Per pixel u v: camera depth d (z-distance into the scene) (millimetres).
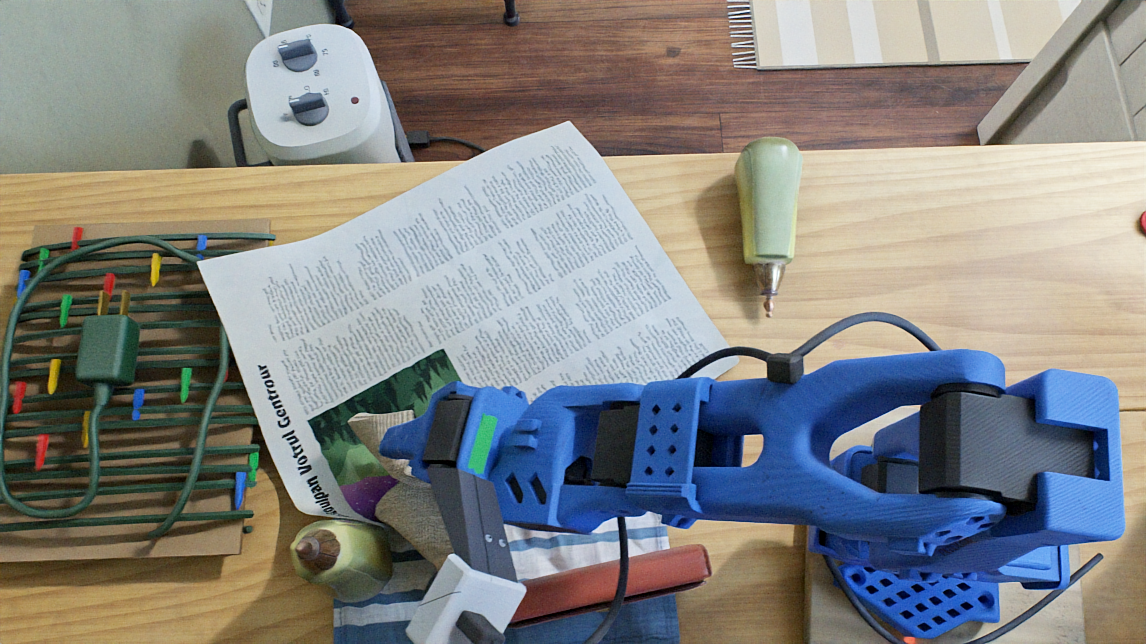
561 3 1531
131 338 483
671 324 536
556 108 1462
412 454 403
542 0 1533
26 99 641
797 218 561
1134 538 496
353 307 540
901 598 464
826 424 294
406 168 572
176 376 505
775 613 483
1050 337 535
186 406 487
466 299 541
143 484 485
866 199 565
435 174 571
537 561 491
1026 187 568
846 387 286
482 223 558
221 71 1007
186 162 907
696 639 479
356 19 1520
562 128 592
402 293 543
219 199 565
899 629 461
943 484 253
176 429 495
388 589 486
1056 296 543
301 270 542
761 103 1466
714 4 1530
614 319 536
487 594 332
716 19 1520
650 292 543
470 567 328
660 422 326
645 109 1462
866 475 385
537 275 546
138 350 496
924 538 258
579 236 555
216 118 988
